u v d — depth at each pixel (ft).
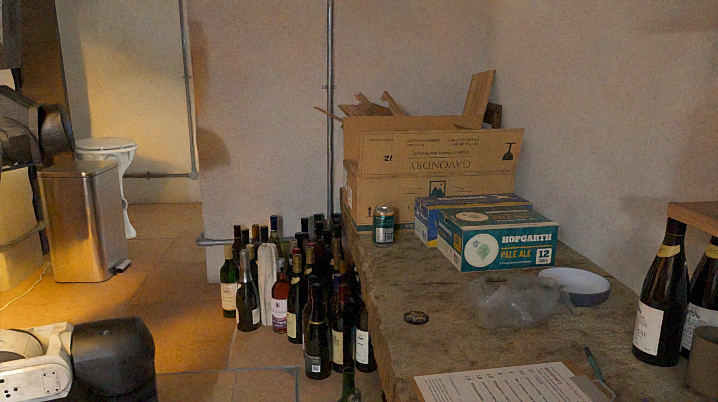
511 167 5.774
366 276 4.850
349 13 7.290
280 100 7.489
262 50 7.289
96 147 9.292
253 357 6.067
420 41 7.500
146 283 8.060
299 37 7.299
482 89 7.300
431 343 3.496
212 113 7.431
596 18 4.768
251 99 7.442
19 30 3.886
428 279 4.538
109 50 11.588
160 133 12.164
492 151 5.629
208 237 7.894
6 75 7.779
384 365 3.542
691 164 3.648
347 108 6.964
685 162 3.707
